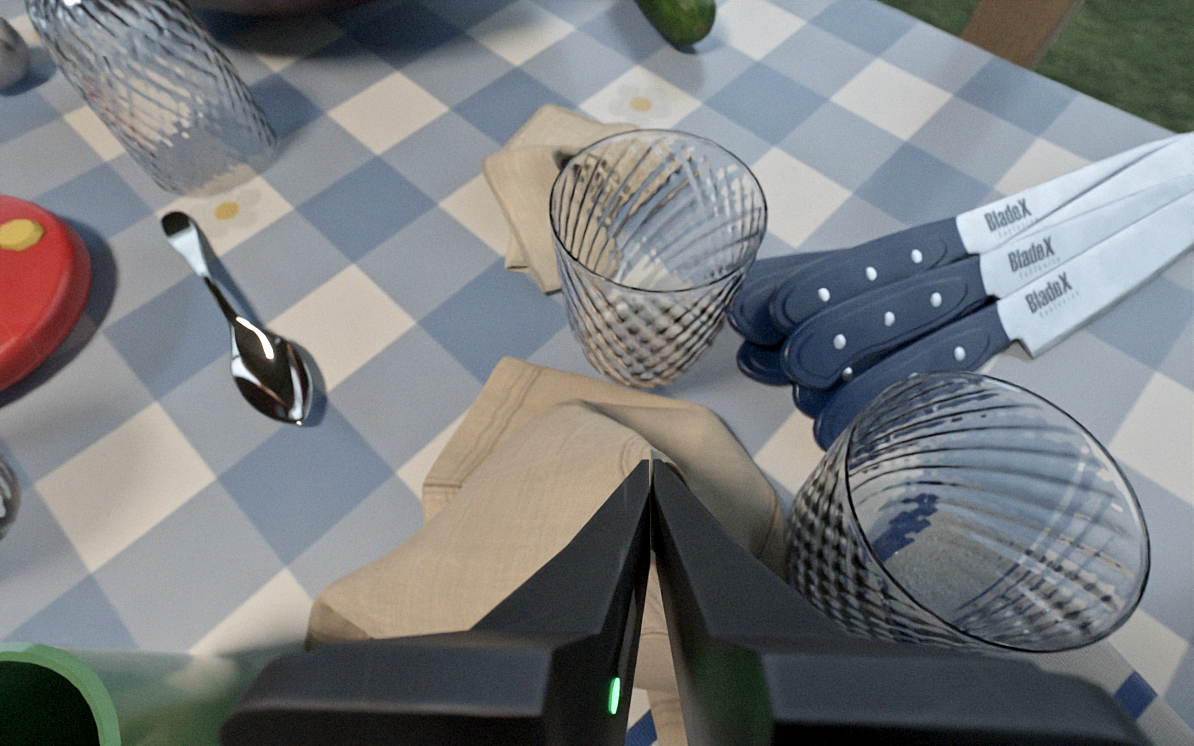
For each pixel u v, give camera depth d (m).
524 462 0.183
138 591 0.254
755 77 0.403
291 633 0.246
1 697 0.178
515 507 0.170
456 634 0.064
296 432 0.287
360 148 0.375
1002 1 0.680
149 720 0.159
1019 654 0.240
